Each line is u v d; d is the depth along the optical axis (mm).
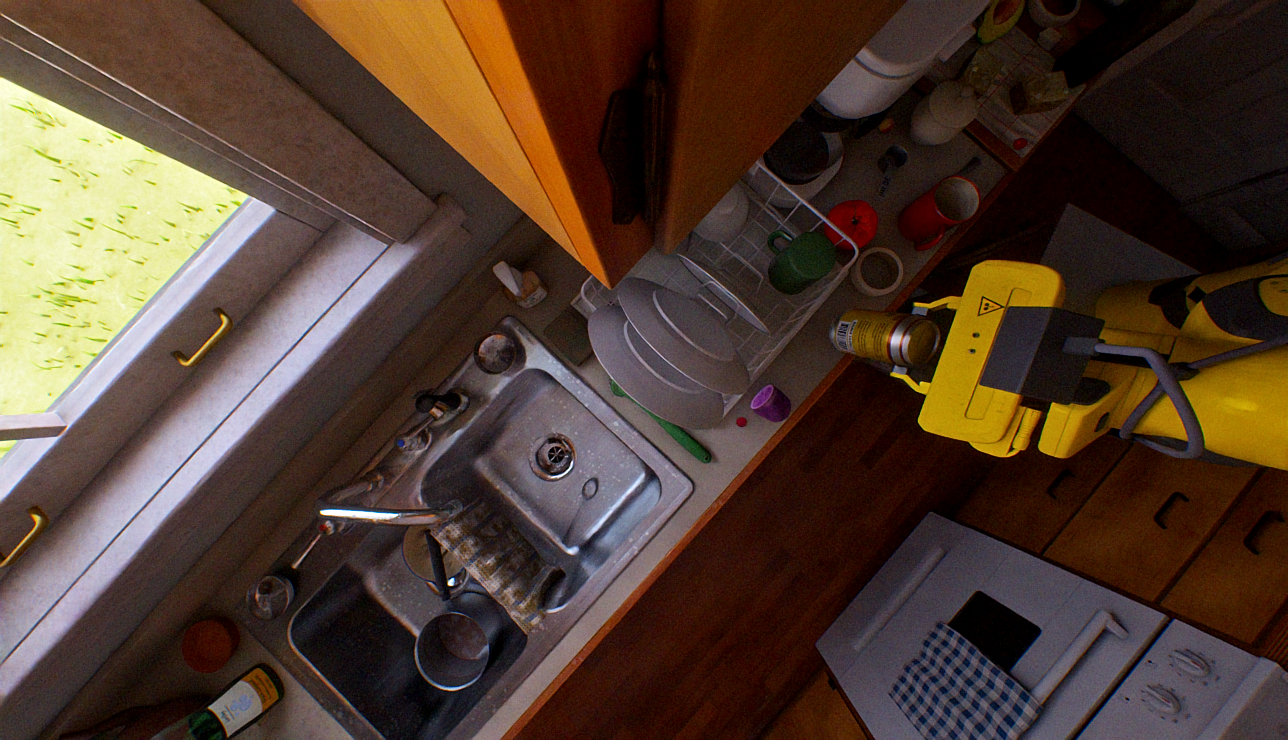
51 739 584
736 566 1562
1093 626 840
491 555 686
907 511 1571
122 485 437
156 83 213
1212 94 1341
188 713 614
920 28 382
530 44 53
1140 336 295
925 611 1227
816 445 1587
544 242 710
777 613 1551
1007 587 1089
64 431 378
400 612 844
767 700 1533
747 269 701
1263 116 1296
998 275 372
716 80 82
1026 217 1635
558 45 57
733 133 119
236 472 504
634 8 64
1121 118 1558
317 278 450
